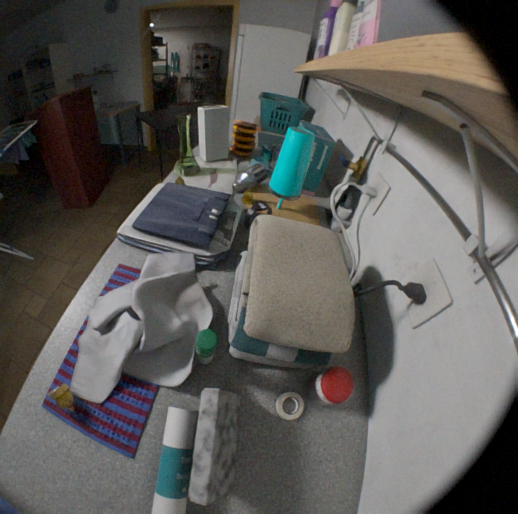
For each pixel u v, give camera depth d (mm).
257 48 1295
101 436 226
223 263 472
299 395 284
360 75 149
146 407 268
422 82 61
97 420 242
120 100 2474
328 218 623
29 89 2115
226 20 3305
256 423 262
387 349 280
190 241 435
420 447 123
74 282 1408
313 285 267
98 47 1883
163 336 316
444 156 202
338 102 730
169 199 521
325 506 155
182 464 191
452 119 106
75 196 1868
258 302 254
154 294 373
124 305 340
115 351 306
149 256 457
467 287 150
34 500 123
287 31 1115
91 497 157
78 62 2056
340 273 284
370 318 361
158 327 319
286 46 1216
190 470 194
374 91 278
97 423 239
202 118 684
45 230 1757
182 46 4545
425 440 123
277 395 292
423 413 150
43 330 1129
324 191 735
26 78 1960
